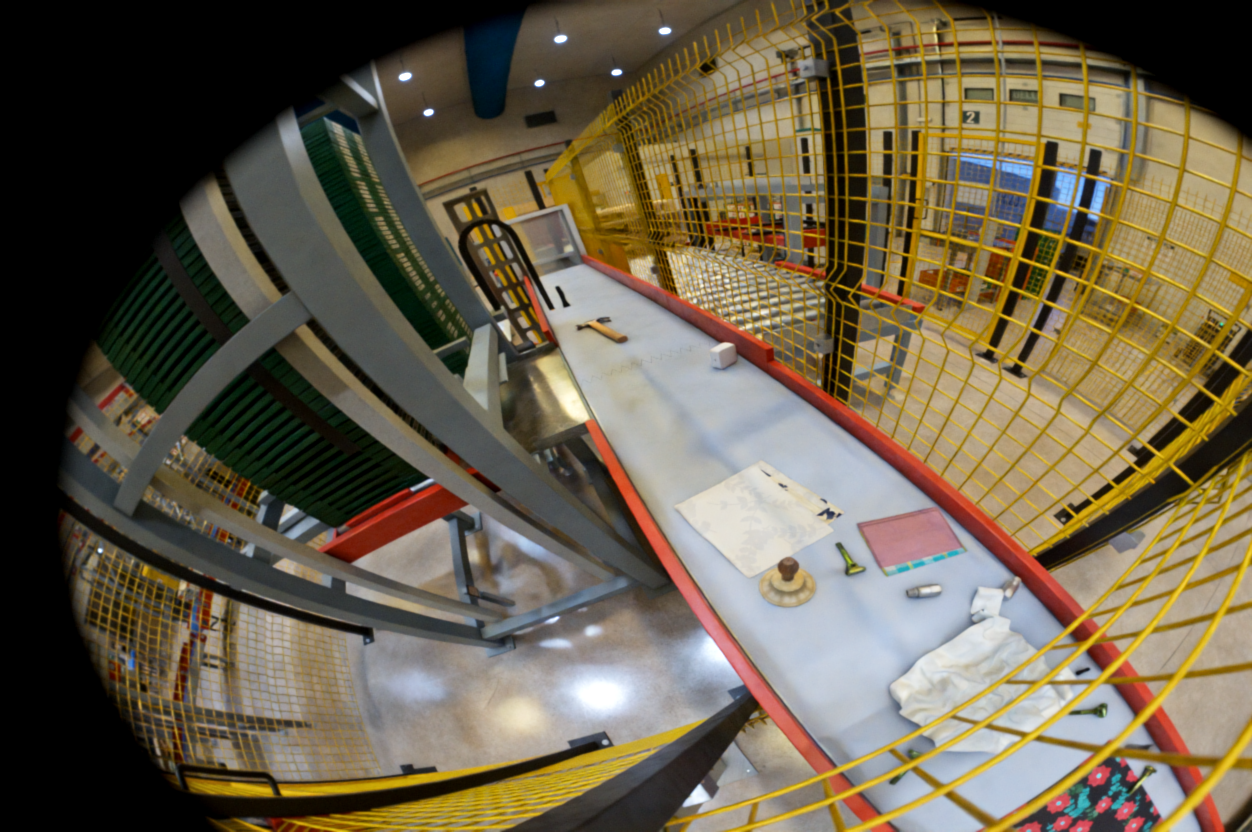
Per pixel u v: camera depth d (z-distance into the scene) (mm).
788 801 902
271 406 359
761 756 1036
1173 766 215
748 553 593
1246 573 1063
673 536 629
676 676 1262
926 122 178
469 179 6604
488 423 551
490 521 1808
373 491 658
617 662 1308
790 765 1003
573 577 1564
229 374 187
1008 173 4278
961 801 82
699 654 1315
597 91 4555
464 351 1307
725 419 804
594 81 3937
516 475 648
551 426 853
